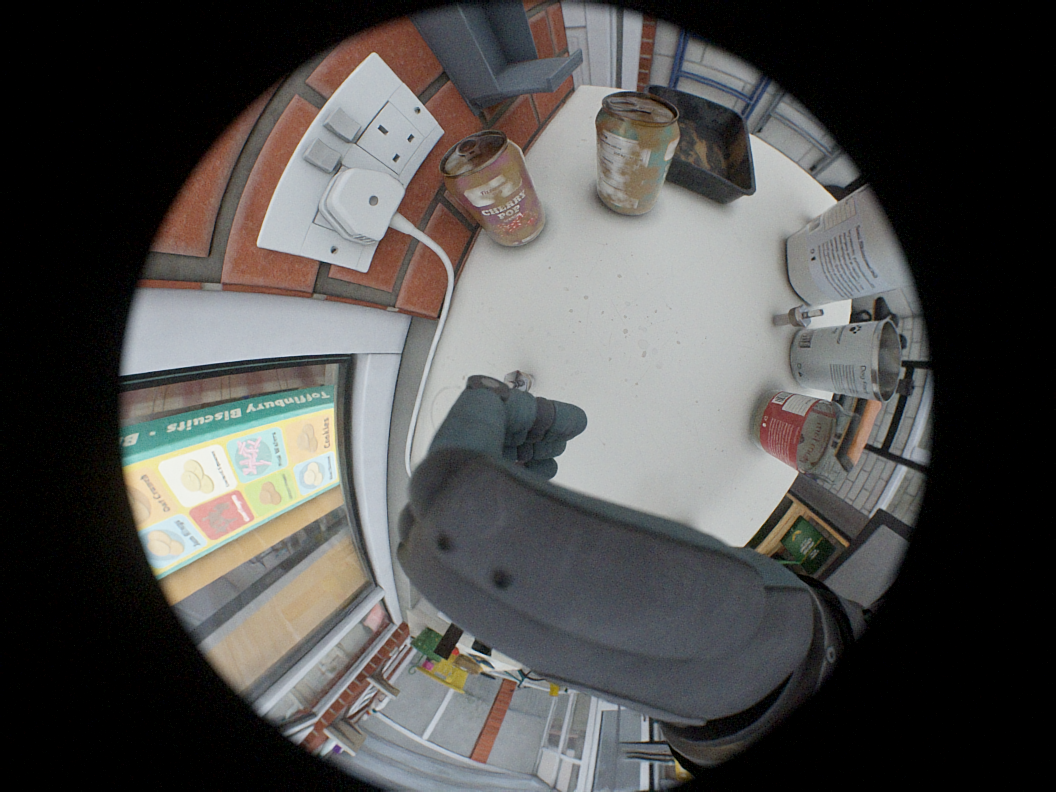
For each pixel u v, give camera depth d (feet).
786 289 0.314
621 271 0.536
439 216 0.452
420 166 0.276
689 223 0.409
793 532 1.581
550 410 0.215
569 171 0.477
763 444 0.407
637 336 0.566
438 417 0.834
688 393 0.546
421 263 0.516
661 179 0.274
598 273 0.559
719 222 0.361
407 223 0.323
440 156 0.290
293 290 0.222
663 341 0.543
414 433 0.907
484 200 0.342
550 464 0.334
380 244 0.356
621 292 0.552
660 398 0.579
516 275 0.633
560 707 4.639
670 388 0.563
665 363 0.555
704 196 0.346
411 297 0.560
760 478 0.479
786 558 1.619
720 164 0.246
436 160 0.293
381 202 0.223
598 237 0.528
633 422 0.619
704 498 0.575
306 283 0.240
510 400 0.193
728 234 0.362
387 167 0.206
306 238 0.174
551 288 0.611
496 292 0.664
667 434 0.590
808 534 1.191
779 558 1.671
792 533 1.595
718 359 0.491
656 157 0.201
